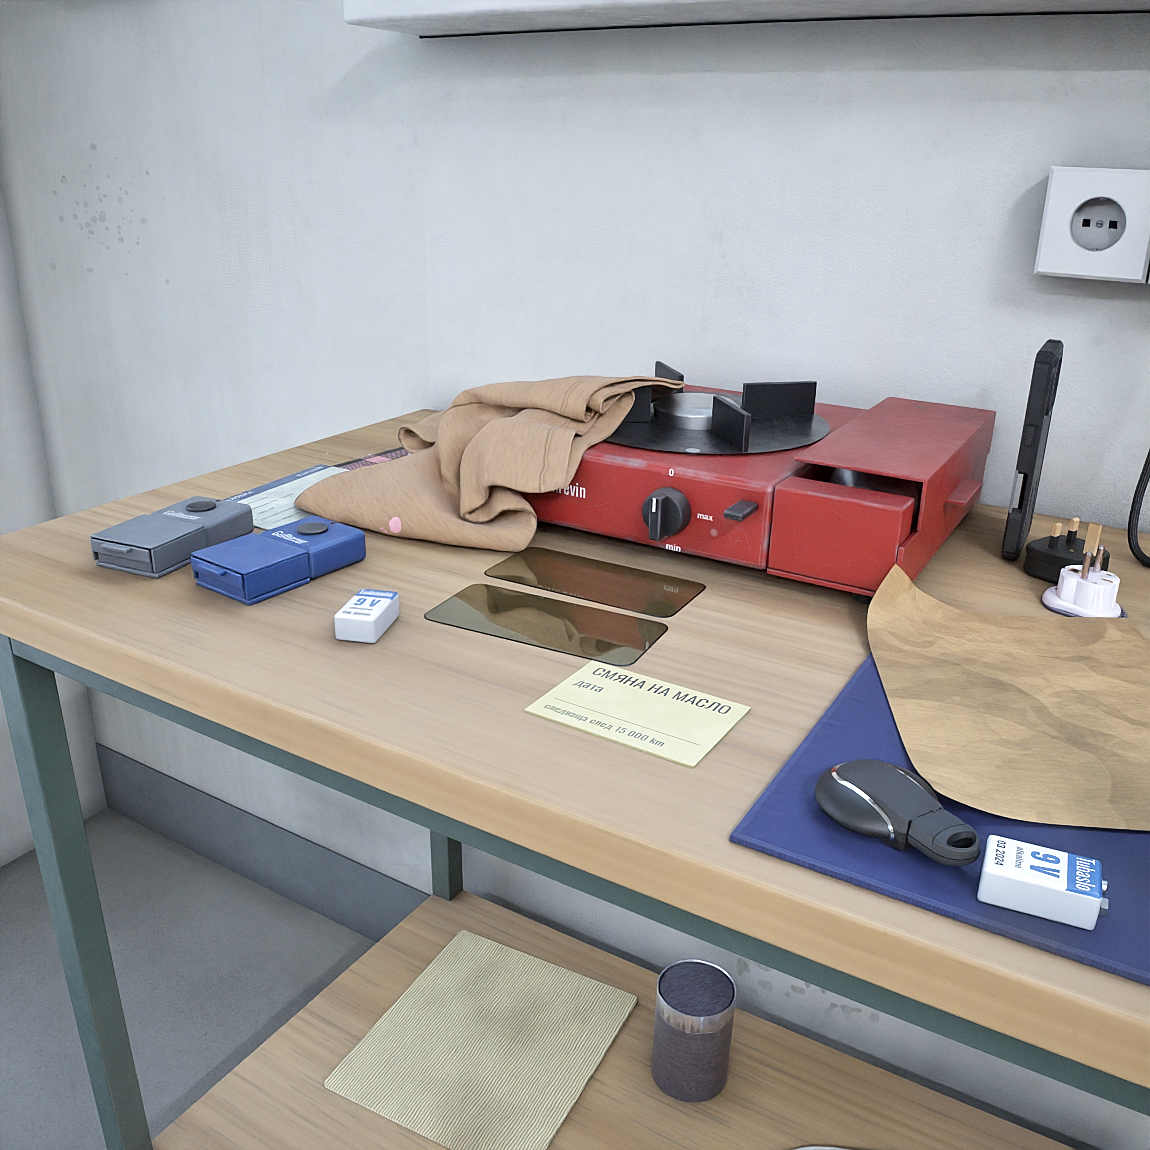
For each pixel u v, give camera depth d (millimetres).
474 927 1320
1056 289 834
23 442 1617
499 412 844
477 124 1061
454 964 1253
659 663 608
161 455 1499
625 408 808
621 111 977
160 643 619
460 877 1376
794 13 837
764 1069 1118
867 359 932
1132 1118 1027
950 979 392
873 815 439
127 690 684
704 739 527
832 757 509
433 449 862
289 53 1156
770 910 426
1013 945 392
